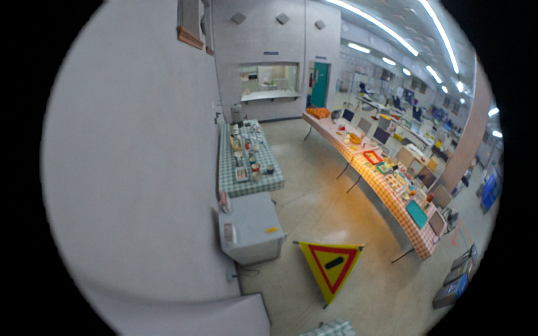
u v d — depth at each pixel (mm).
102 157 185
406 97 11660
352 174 2615
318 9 2350
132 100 317
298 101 4323
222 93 3538
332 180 2518
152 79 439
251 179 1592
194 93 1180
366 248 1458
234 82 3439
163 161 552
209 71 2096
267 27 2619
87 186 118
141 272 201
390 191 1338
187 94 973
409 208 1097
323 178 2567
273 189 1644
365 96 5161
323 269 1117
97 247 91
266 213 1149
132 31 177
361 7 1697
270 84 5737
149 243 305
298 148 3341
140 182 356
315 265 1230
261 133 2422
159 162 514
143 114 400
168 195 541
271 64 3524
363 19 2452
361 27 3282
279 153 3197
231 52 2875
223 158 1901
